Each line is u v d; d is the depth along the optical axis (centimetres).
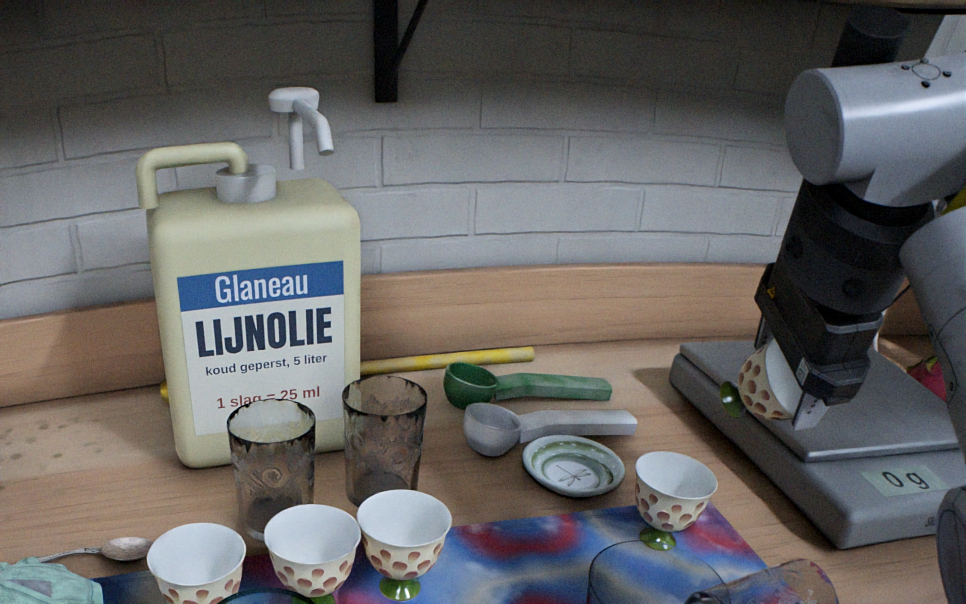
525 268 89.6
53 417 87.9
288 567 56.9
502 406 85.0
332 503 72.9
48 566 61.5
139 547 68.9
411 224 85.9
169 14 67.9
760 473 74.3
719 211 88.7
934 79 32.3
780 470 69.5
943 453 68.0
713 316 96.4
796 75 77.3
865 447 66.6
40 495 76.4
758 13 72.3
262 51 71.6
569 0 70.8
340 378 72.6
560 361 92.9
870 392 74.8
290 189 67.5
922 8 67.2
